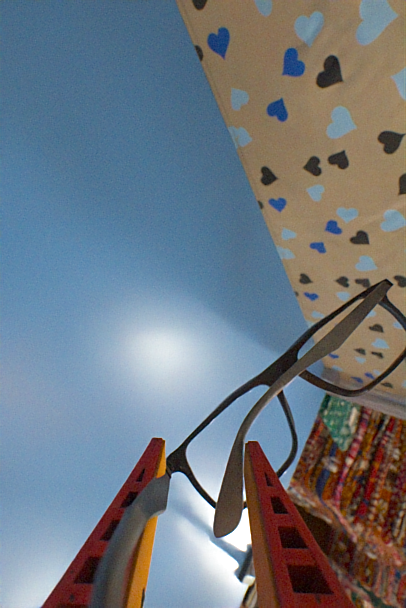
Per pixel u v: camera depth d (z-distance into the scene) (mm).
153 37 329
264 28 318
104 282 322
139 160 335
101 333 327
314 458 1416
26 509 292
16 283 263
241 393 150
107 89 300
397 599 2066
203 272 430
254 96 377
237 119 413
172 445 427
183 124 373
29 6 245
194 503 479
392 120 318
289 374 127
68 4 266
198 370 448
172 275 389
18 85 247
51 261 281
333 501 1266
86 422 327
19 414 277
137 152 332
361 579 2219
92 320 317
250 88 373
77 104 281
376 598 3465
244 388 151
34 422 287
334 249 492
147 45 325
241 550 607
